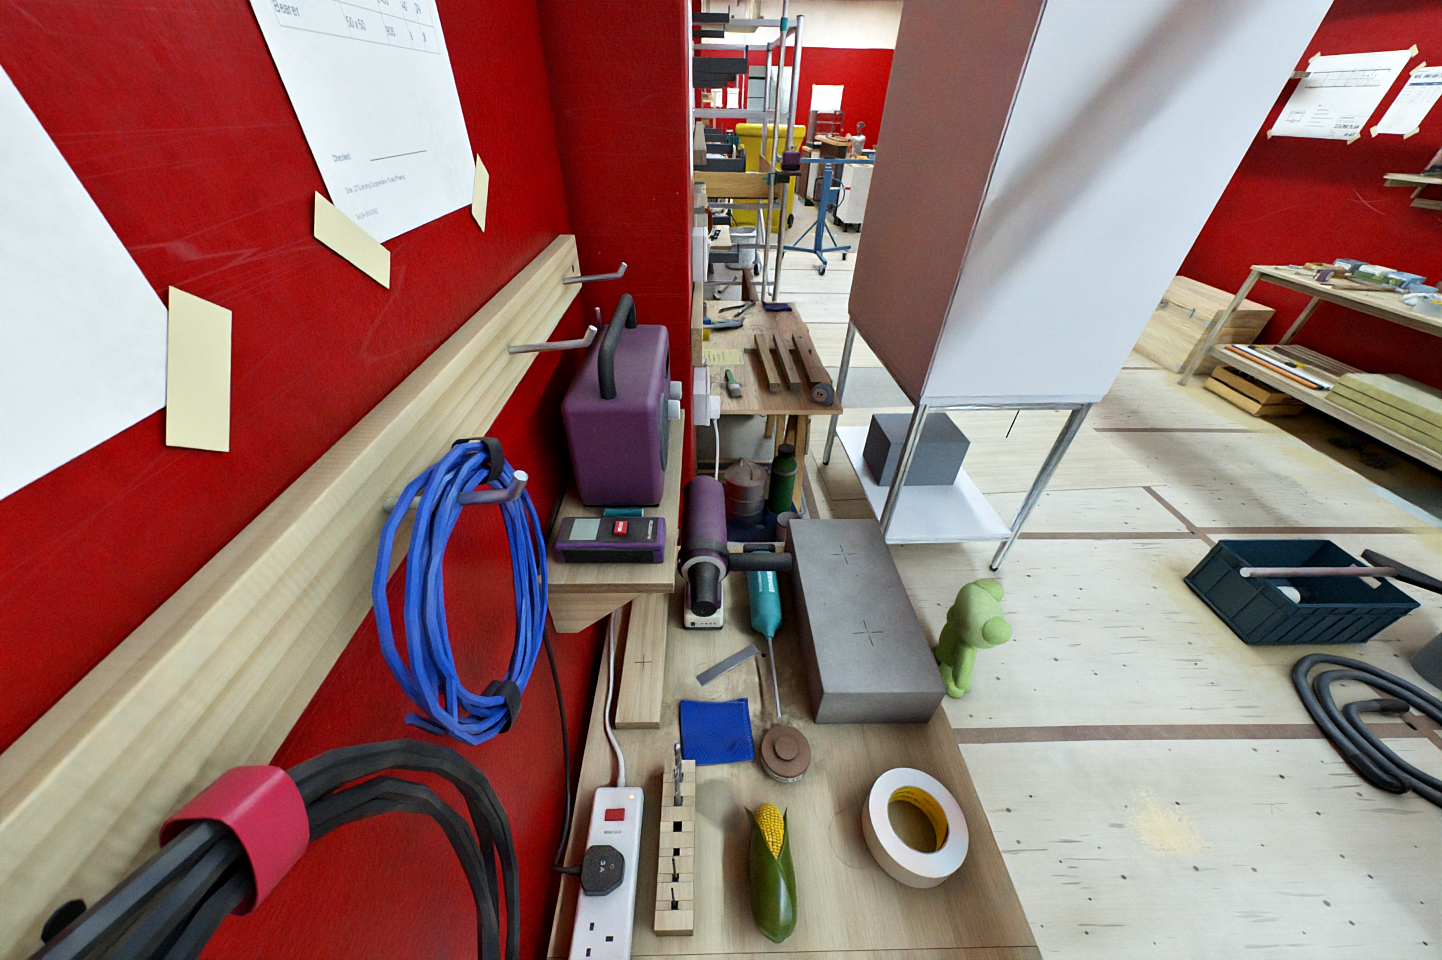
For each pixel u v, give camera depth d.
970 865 0.646
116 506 0.168
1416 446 2.385
